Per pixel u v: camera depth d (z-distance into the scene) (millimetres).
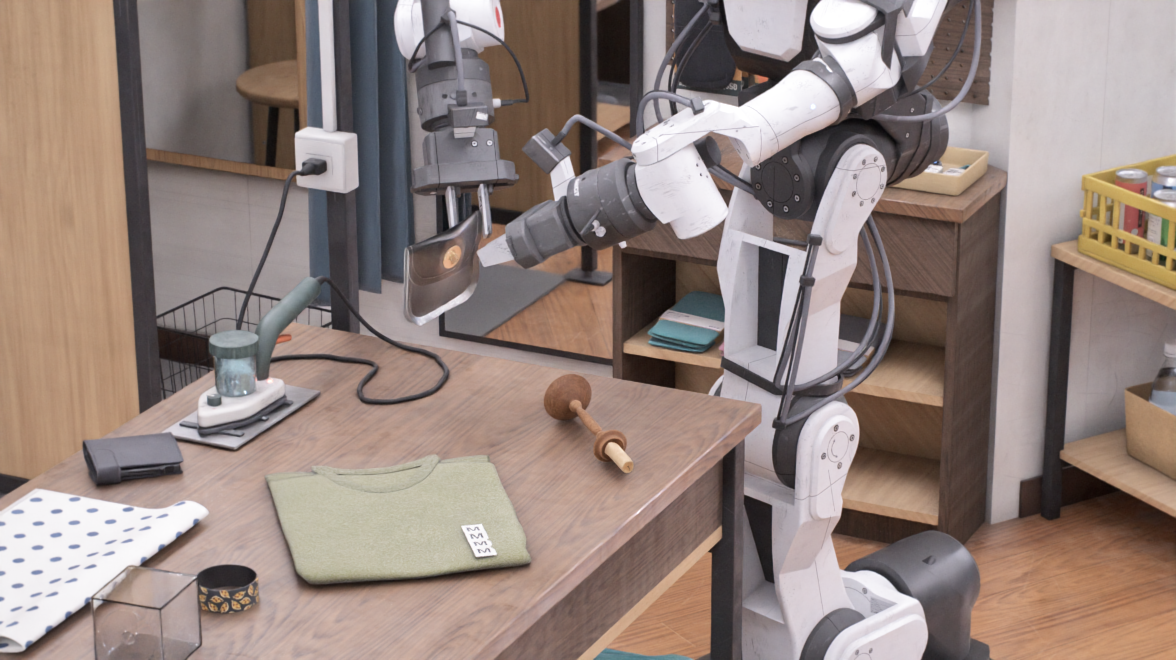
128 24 4567
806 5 3603
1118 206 4823
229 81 5536
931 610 4125
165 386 5700
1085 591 4862
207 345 5630
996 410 5033
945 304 5047
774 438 3808
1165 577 4911
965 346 4862
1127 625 4745
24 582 3047
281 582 3050
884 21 3297
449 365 3624
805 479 3812
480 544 3092
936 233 4742
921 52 3351
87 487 3278
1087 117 4935
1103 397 5161
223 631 2945
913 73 3353
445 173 3447
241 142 5570
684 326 5084
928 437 5146
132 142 4639
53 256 4791
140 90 4624
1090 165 4972
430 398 3523
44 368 4878
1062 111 4901
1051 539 5052
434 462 3319
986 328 4953
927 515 4941
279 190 5598
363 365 3624
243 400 3420
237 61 5513
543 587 3038
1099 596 4844
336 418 3465
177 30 5549
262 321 3485
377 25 5244
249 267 5688
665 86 5165
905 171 3864
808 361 3820
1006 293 4961
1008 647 4673
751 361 3830
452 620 2967
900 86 3364
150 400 4796
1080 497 5196
